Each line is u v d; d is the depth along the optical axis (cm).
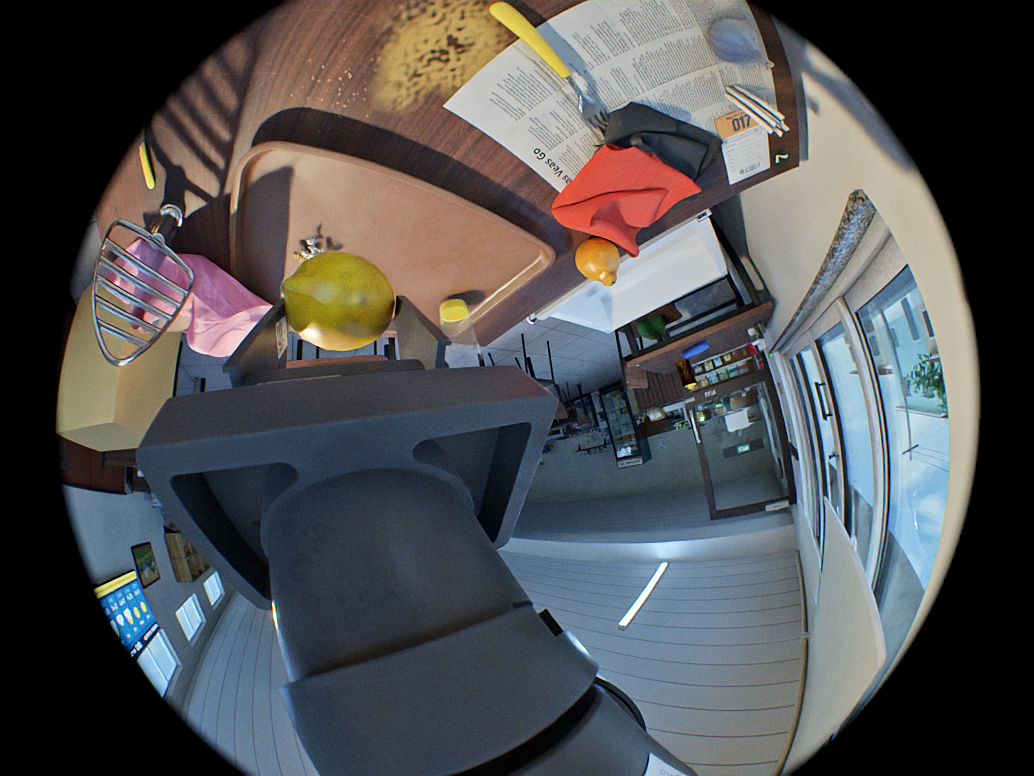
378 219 24.9
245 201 13.6
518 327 233.9
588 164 21.7
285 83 5.6
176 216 8.1
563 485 796.3
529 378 7.5
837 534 43.3
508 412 6.3
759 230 64.2
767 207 46.3
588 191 25.9
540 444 7.7
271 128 8.9
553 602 259.3
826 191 16.7
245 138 7.9
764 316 93.1
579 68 11.7
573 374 452.4
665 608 185.3
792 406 131.5
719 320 104.5
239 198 12.3
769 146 15.7
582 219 27.7
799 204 28.7
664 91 13.0
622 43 8.3
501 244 35.2
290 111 8.5
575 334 278.9
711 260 93.7
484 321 57.6
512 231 33.1
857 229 14.1
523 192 27.0
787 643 71.2
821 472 86.8
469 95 13.8
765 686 51.8
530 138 19.6
